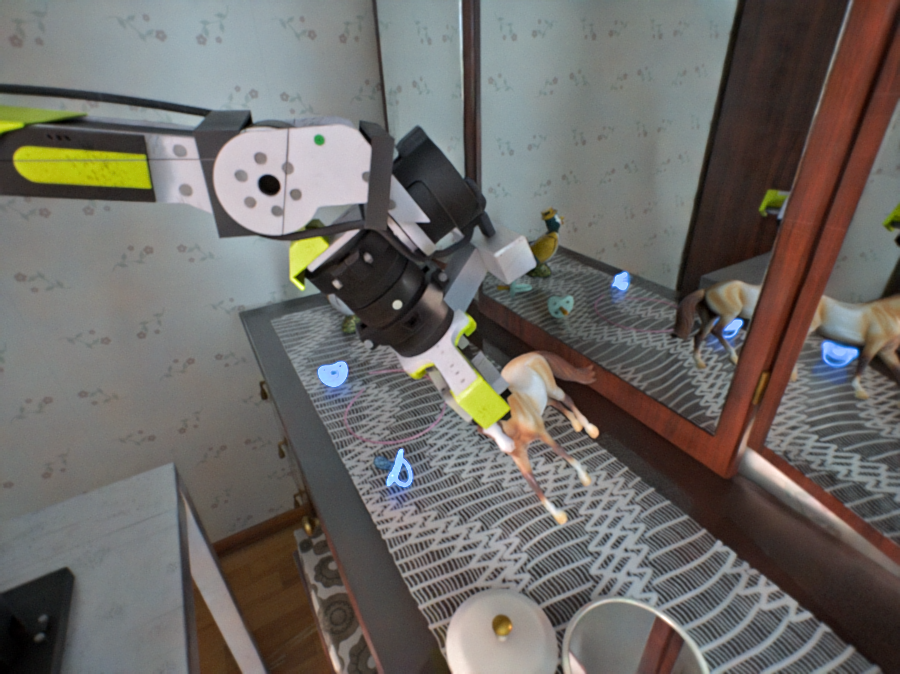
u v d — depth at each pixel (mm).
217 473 1209
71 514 560
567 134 603
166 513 556
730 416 516
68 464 1016
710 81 432
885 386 364
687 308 520
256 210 253
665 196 505
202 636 1125
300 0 884
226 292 1035
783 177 402
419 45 807
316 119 298
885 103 333
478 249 327
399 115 913
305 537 831
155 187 241
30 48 733
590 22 526
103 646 427
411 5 787
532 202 702
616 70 515
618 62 510
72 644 429
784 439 457
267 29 877
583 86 560
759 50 391
